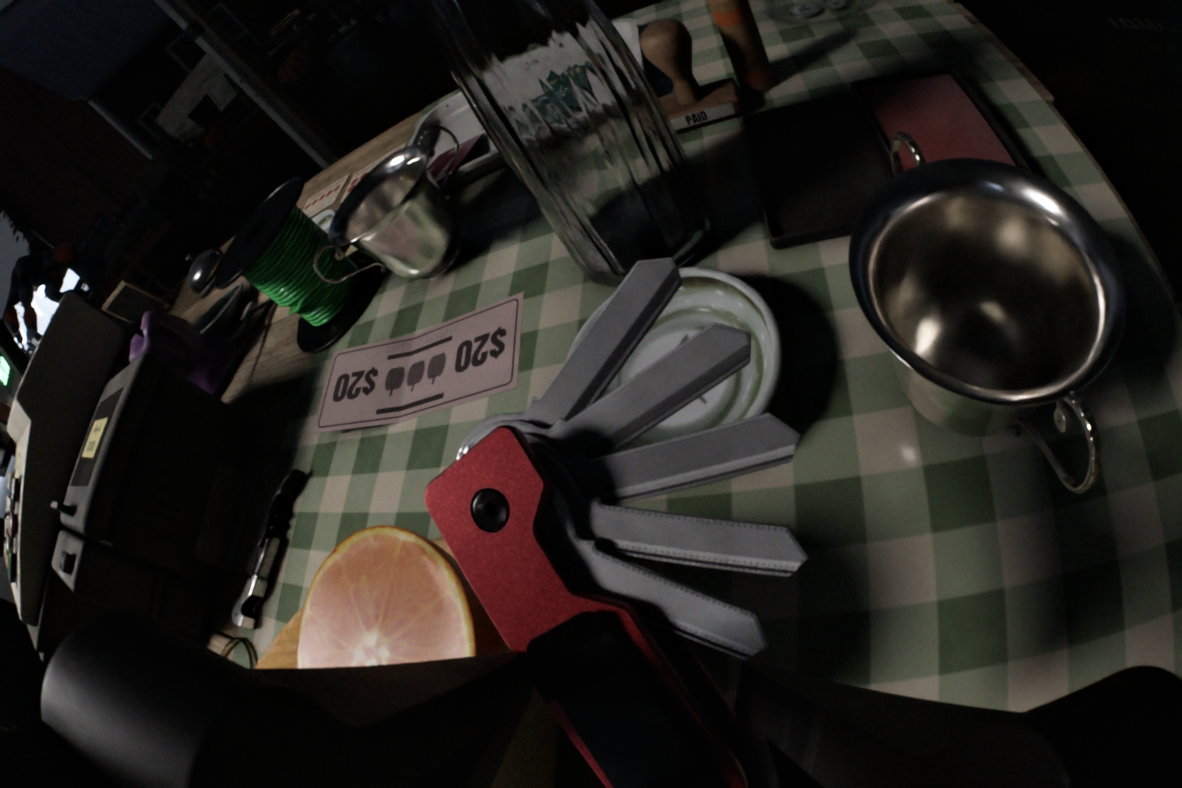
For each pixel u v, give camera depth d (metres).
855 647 0.150
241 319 0.537
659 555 0.085
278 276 0.362
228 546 0.348
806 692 0.060
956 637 0.132
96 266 2.859
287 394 0.406
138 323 0.488
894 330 0.128
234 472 0.370
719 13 0.263
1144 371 0.124
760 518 0.189
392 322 0.372
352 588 0.140
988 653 0.123
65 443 0.393
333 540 0.295
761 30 0.347
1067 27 0.974
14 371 0.364
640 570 0.083
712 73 0.343
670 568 0.197
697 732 0.073
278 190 0.387
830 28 0.311
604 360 0.097
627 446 0.218
